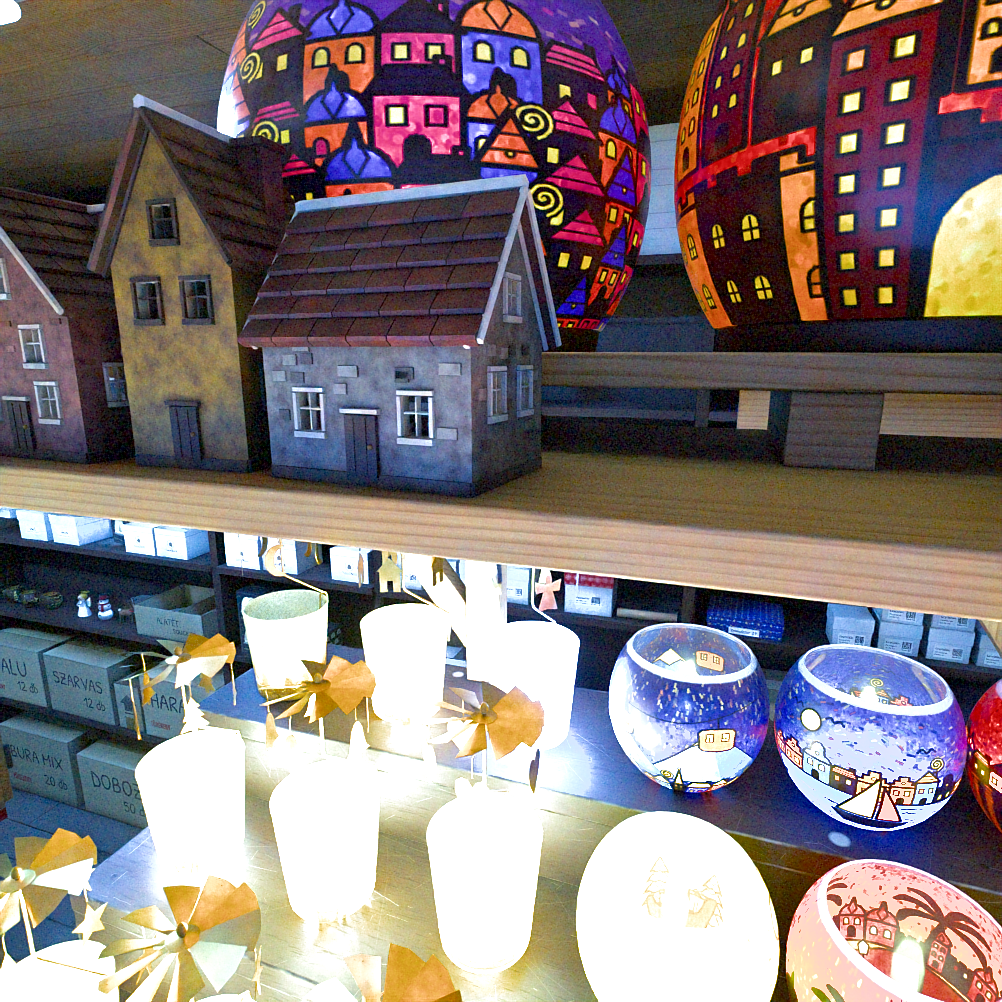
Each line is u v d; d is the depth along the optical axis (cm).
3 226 29.2
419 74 31.4
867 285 28.8
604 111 35.4
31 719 268.3
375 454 25.5
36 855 36.8
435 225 25.1
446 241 24.6
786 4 28.1
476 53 31.7
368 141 32.1
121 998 44.3
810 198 28.6
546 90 33.1
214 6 102.2
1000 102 23.6
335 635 203.1
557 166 34.2
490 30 31.9
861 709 37.4
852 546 19.1
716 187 32.9
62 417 31.3
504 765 46.1
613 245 39.0
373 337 23.7
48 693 249.4
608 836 36.8
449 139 32.1
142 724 232.7
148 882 44.9
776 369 30.1
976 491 25.7
